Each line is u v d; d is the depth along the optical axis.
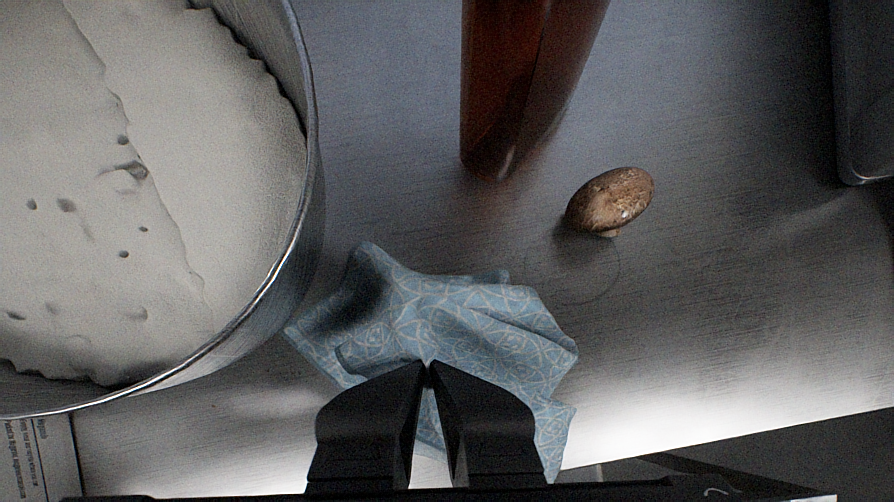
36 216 0.137
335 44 0.180
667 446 0.228
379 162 0.191
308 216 0.107
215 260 0.136
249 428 0.216
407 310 0.130
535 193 0.197
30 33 0.126
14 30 0.126
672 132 0.193
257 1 0.103
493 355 0.182
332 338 0.206
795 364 0.221
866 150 0.180
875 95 0.176
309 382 0.212
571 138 0.192
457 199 0.196
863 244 0.208
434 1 0.178
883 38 0.168
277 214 0.132
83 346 0.145
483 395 0.087
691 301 0.211
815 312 0.215
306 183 0.096
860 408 0.228
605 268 0.206
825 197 0.203
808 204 0.203
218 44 0.121
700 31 0.184
